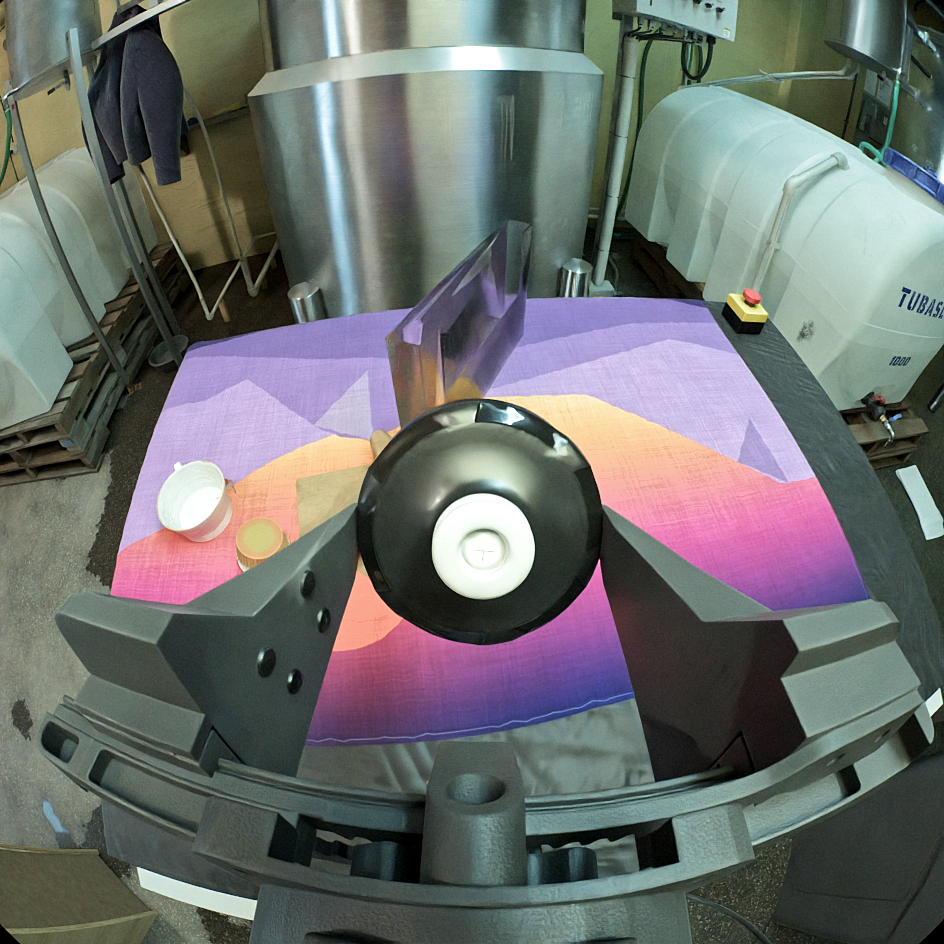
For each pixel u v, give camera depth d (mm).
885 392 1249
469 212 987
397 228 1003
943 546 1232
